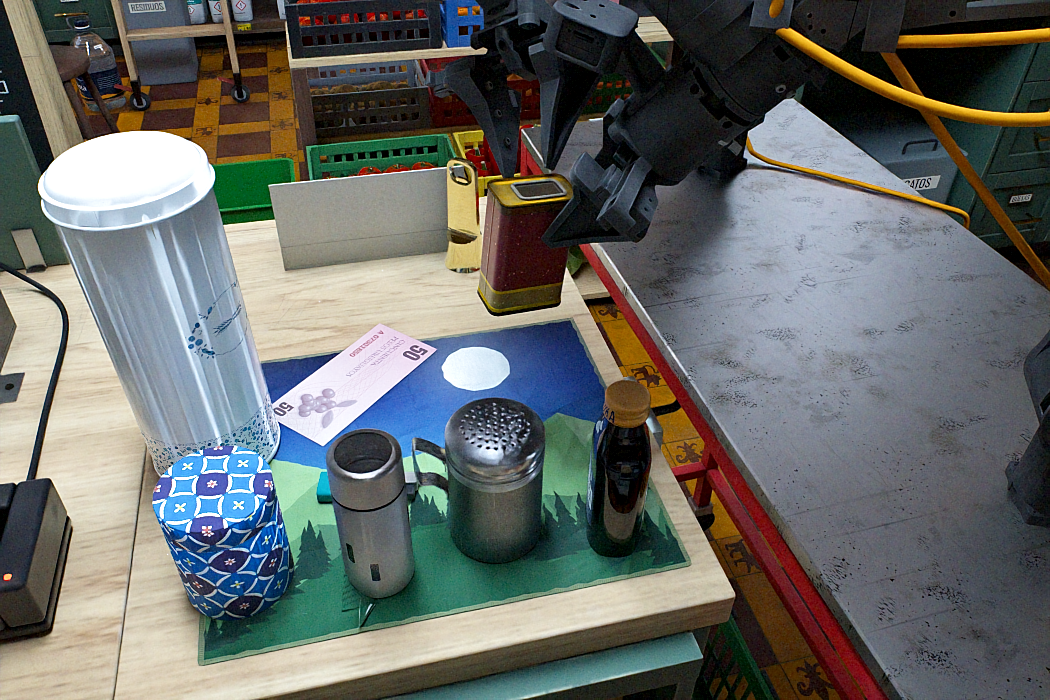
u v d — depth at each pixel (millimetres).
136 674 562
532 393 783
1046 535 602
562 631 593
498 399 616
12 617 564
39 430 729
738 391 716
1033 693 509
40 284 890
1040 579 573
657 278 846
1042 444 591
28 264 922
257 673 564
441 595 613
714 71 475
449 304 891
